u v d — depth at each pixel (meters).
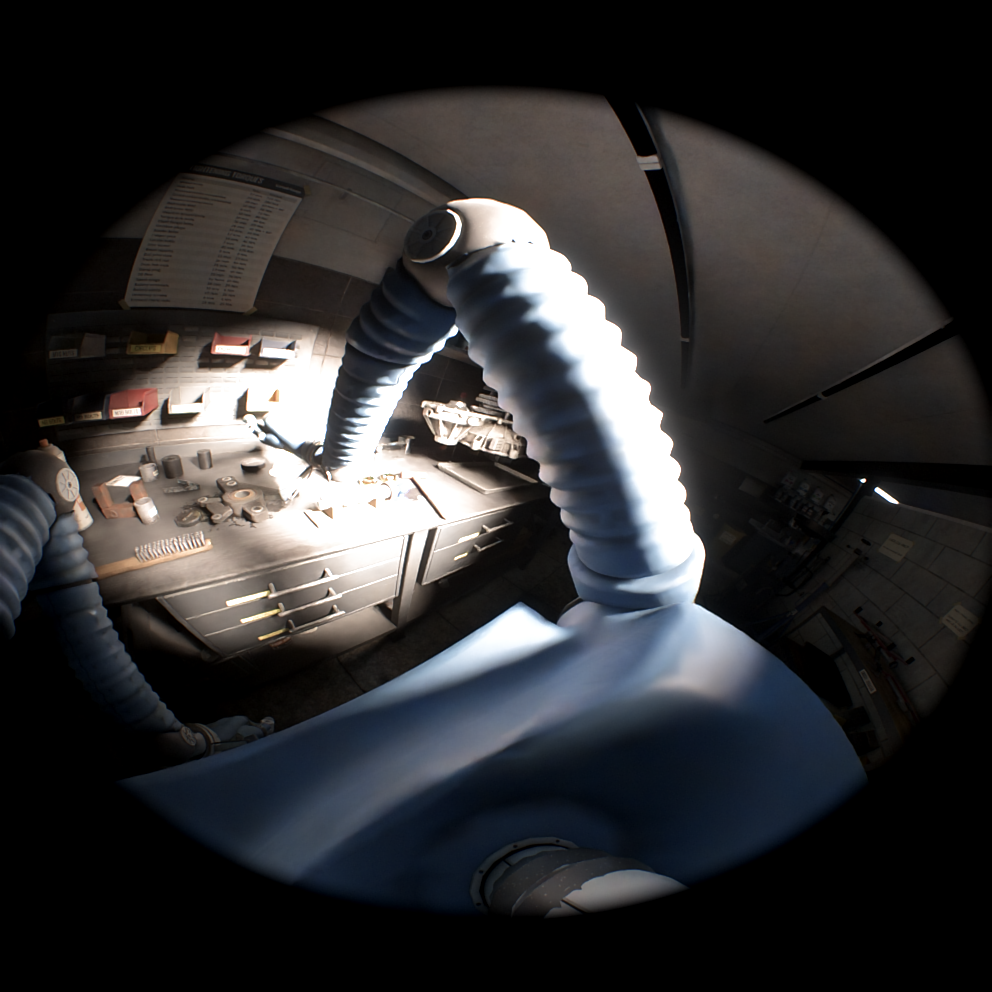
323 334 0.649
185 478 0.435
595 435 0.127
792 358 0.770
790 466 2.530
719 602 2.034
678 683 0.061
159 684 0.208
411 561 0.718
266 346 0.528
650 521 0.143
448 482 0.947
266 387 0.621
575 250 0.752
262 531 0.407
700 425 3.394
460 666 0.135
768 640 1.345
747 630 1.617
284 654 0.623
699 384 2.129
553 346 0.109
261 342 0.478
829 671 0.514
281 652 0.625
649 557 0.155
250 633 0.390
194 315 0.291
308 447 0.387
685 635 0.089
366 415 0.264
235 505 0.394
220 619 0.317
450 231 0.076
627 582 0.173
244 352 0.419
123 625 0.252
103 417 0.193
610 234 0.543
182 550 0.258
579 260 0.840
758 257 0.291
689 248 0.443
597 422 0.126
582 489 0.154
